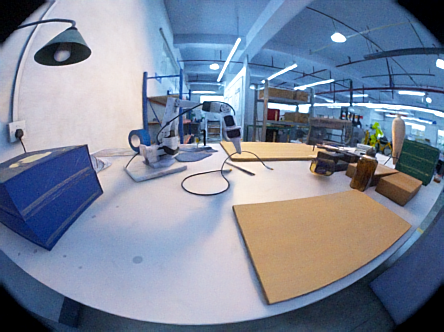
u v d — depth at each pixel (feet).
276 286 0.345
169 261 0.489
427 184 0.891
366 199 0.835
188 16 5.484
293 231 0.629
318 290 0.309
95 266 0.368
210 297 0.334
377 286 0.996
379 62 6.287
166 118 1.349
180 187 1.167
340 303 1.106
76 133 2.070
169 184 1.213
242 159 1.886
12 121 0.600
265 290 0.334
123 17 1.835
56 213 0.478
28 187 0.324
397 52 2.119
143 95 5.203
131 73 3.863
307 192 1.086
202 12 5.111
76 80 1.666
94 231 0.575
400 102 12.419
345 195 0.930
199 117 30.905
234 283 0.398
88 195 0.804
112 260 0.430
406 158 1.279
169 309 0.265
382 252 0.351
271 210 0.817
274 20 4.674
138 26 2.884
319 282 0.323
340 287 0.288
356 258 0.380
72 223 0.578
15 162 0.400
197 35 8.206
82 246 0.450
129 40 2.871
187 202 0.957
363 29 3.143
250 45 8.583
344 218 0.671
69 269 0.291
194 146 2.818
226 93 16.539
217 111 1.282
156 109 7.402
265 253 0.509
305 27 5.656
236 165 1.655
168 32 6.401
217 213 0.849
